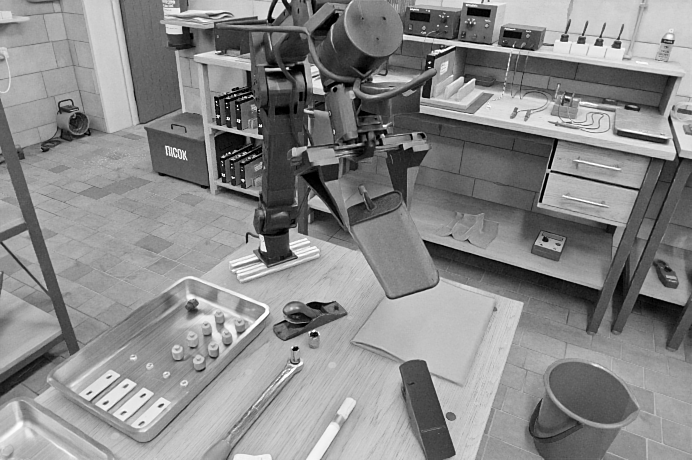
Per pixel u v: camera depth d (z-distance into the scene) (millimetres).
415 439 665
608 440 1398
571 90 2264
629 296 1966
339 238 2670
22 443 624
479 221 2392
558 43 2025
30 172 3238
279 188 870
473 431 680
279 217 915
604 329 2099
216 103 2737
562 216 2547
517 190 2598
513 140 2492
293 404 707
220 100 2732
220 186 3047
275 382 719
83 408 681
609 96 2201
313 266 1020
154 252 2464
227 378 744
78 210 2810
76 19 3564
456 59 2256
